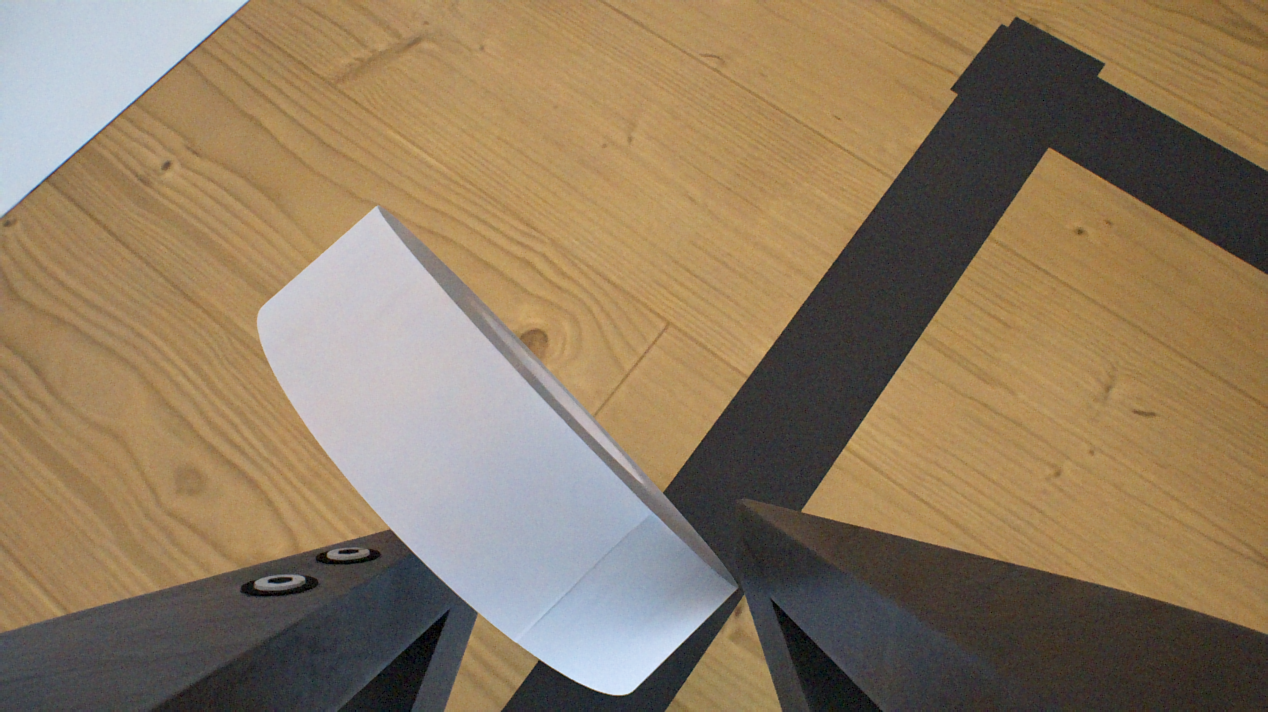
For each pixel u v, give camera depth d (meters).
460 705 0.207
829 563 0.071
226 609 0.058
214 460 0.229
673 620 0.087
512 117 0.266
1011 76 0.268
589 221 0.253
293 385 0.077
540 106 0.267
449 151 0.262
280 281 0.248
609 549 0.077
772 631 0.092
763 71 0.270
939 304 0.241
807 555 0.077
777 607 0.091
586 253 0.249
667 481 0.225
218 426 0.233
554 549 0.075
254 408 0.234
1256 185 0.253
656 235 0.251
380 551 0.078
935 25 0.275
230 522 0.224
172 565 0.220
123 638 0.051
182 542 0.222
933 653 0.051
